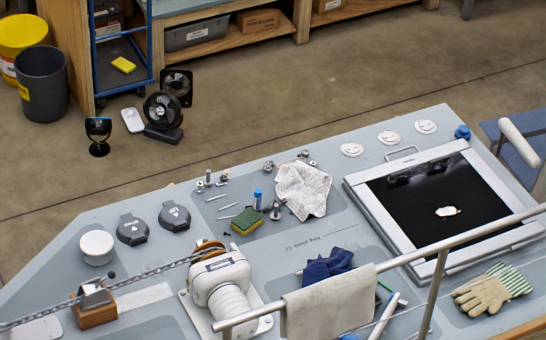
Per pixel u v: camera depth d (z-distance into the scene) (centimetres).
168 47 522.5
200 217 347.0
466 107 522.4
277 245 339.6
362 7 564.2
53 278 324.3
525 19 582.7
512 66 549.7
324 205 351.3
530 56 557.2
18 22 510.2
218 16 541.3
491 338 312.0
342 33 563.0
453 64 548.1
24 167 474.4
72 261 329.8
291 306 255.8
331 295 260.2
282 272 331.2
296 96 521.7
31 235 444.1
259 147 492.6
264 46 550.8
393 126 386.1
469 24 575.9
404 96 526.2
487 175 362.5
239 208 351.0
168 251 335.2
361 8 563.4
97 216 344.8
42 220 450.9
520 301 327.0
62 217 452.8
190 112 508.6
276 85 527.3
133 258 332.2
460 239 274.4
